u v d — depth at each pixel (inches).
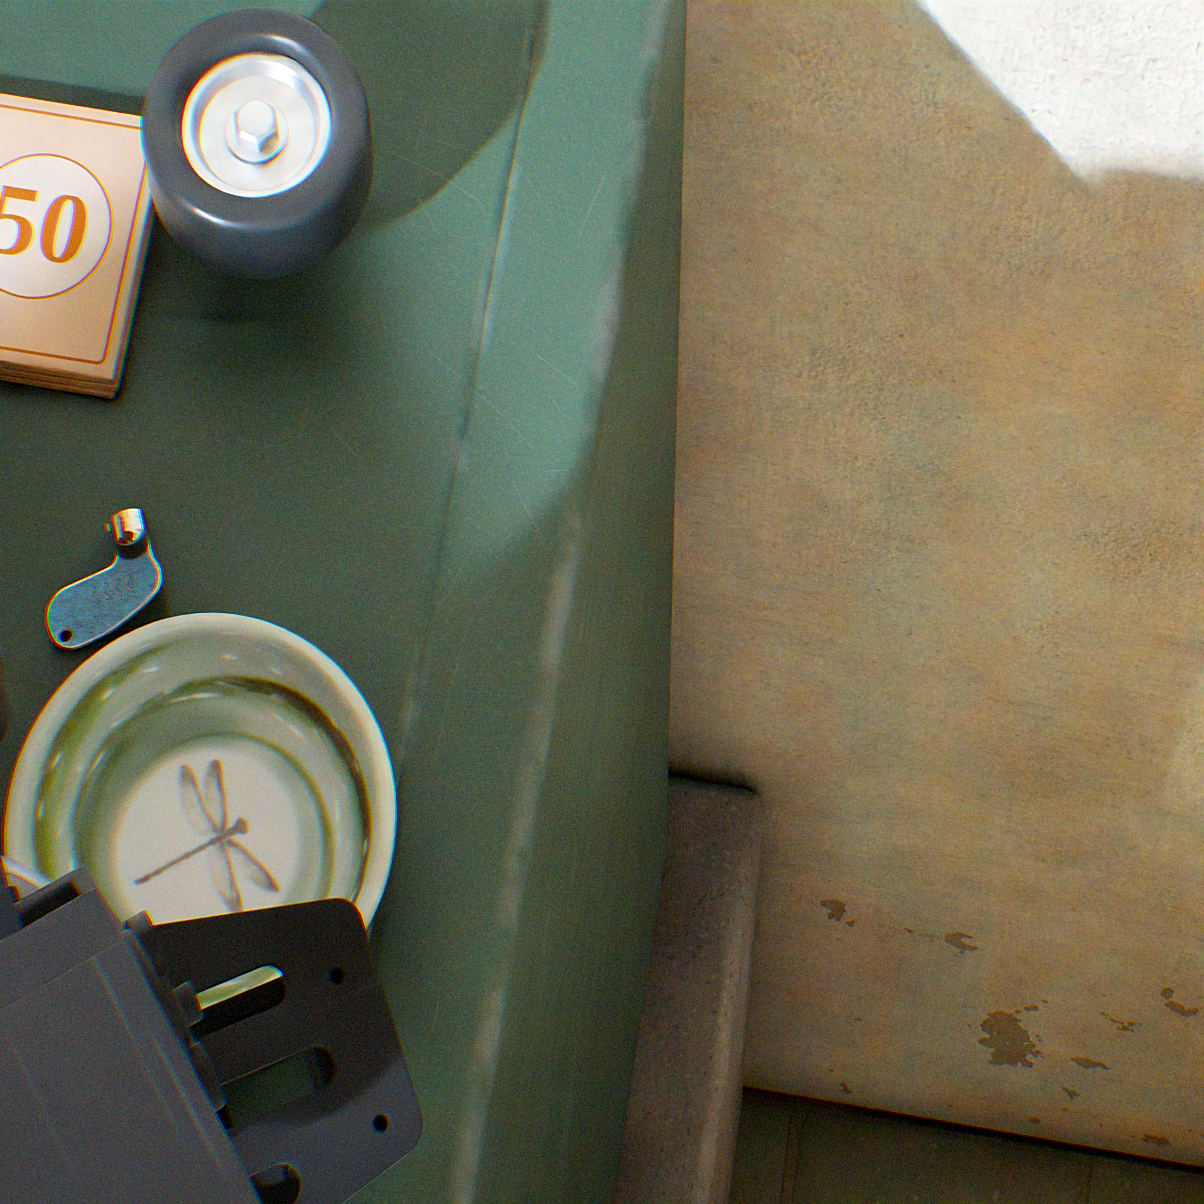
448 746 35.83
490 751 35.85
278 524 36.63
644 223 39.75
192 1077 20.13
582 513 37.15
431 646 36.27
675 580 56.56
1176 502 52.62
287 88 37.04
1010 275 48.45
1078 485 52.59
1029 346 49.79
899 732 59.78
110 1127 19.93
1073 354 49.81
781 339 50.49
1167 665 56.66
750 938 63.69
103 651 34.88
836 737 60.24
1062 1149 74.25
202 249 36.46
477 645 36.31
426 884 35.22
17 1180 19.72
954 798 61.51
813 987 69.04
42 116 37.93
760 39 44.97
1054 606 55.59
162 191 36.18
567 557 36.85
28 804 34.25
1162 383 50.10
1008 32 44.19
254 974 34.22
